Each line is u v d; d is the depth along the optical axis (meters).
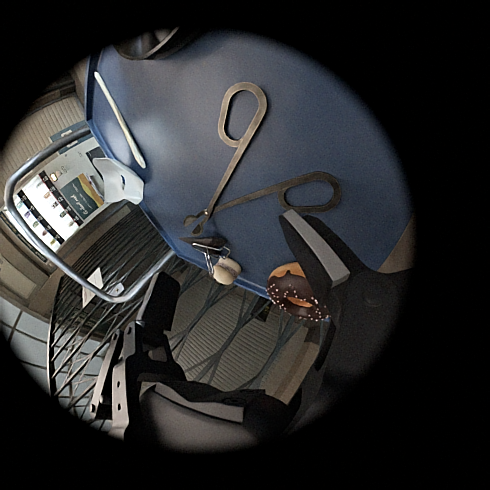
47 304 1.230
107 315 0.632
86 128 0.163
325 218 0.071
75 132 0.150
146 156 0.159
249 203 0.116
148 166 0.176
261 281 0.211
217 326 2.306
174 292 0.084
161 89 0.066
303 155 0.056
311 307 0.108
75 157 0.899
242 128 0.068
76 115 0.979
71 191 1.000
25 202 0.603
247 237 0.155
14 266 0.810
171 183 0.174
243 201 0.116
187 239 0.205
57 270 1.393
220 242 0.186
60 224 1.047
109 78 0.063
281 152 0.064
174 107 0.078
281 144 0.060
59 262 0.230
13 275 0.780
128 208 2.188
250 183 0.100
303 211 0.079
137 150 0.152
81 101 0.866
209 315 2.548
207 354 1.920
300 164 0.061
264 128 0.059
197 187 0.147
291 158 0.063
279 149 0.064
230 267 0.217
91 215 1.263
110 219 1.987
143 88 0.069
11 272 0.750
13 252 0.784
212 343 2.065
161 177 0.178
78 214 1.136
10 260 0.738
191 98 0.065
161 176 0.176
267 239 0.133
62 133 0.768
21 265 0.910
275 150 0.066
